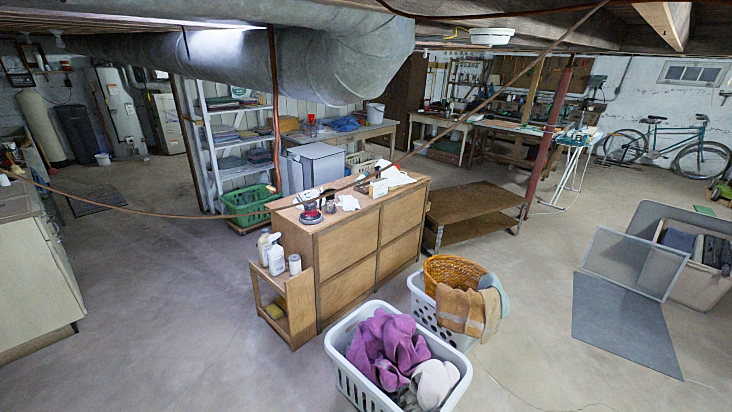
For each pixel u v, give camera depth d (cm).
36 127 446.3
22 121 456.0
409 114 589.5
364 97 89.5
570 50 294.0
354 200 206.9
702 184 507.6
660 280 251.3
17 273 177.9
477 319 184.4
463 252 311.0
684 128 514.9
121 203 378.8
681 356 209.6
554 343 215.7
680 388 189.0
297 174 290.6
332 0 52.5
